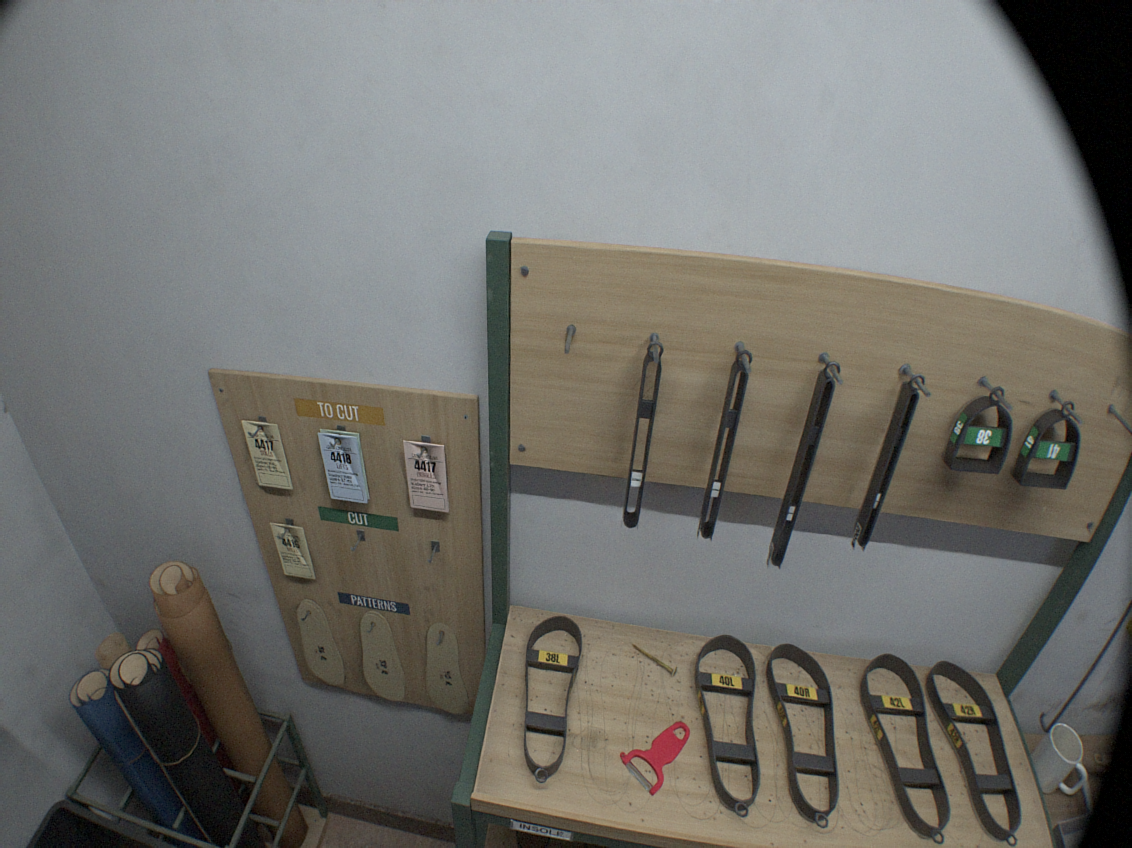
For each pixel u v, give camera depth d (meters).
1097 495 0.708
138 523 1.233
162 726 1.054
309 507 1.074
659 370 0.717
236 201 0.790
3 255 0.912
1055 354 0.628
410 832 1.777
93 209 0.835
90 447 1.133
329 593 1.202
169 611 1.094
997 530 0.825
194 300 0.893
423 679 1.303
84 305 0.939
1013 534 0.822
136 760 1.203
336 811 1.806
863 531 0.762
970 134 0.566
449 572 1.095
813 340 0.698
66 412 1.092
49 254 0.894
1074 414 0.609
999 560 0.853
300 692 1.472
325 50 0.663
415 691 1.336
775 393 0.746
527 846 1.060
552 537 1.015
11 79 0.732
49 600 1.279
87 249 0.876
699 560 0.977
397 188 0.741
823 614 0.988
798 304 0.678
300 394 0.936
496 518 0.949
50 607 1.283
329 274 0.826
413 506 0.999
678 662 1.002
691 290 0.697
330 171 0.744
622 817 0.817
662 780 0.846
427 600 1.152
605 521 0.972
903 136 0.588
